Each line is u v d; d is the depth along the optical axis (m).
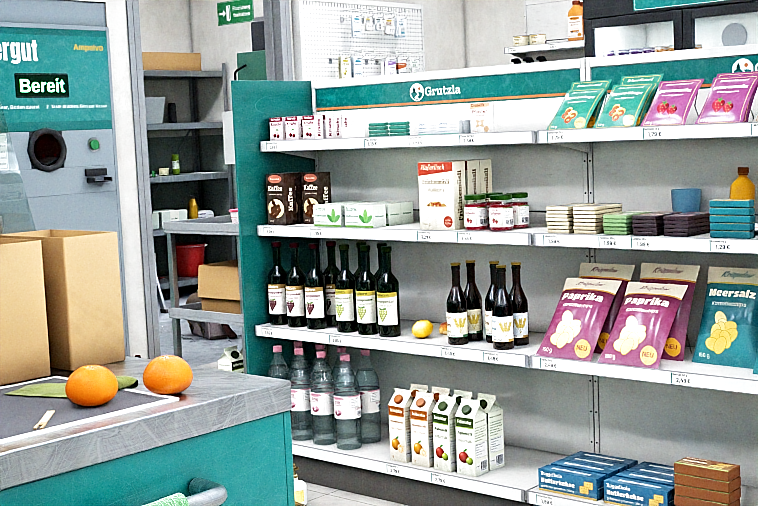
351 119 4.405
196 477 1.464
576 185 3.798
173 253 4.606
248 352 4.331
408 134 3.921
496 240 3.630
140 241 6.043
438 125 3.823
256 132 4.321
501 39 7.772
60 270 1.686
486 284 4.075
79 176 5.736
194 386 1.558
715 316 3.324
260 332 4.327
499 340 3.662
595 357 3.491
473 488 3.695
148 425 1.402
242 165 4.276
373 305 4.029
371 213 4.002
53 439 1.309
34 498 1.296
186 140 9.789
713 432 3.574
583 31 7.087
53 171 5.628
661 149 3.588
